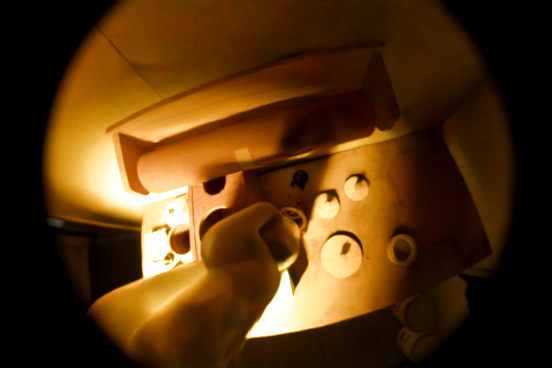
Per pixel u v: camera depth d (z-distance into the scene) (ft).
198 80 0.872
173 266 1.872
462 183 1.757
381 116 0.972
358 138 1.004
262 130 0.915
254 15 0.641
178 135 1.137
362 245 1.734
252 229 0.713
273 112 0.961
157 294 0.661
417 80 1.195
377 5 0.654
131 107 0.880
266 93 1.000
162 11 0.520
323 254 1.726
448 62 1.029
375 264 1.645
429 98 1.449
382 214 1.811
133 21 0.508
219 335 0.359
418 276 1.519
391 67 1.045
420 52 0.938
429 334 2.403
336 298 1.587
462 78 1.214
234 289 0.493
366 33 0.798
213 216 1.785
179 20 0.576
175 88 0.873
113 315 0.424
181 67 0.774
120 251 4.679
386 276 1.583
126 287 0.563
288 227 0.980
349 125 0.911
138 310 0.506
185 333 0.317
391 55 0.951
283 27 0.717
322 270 1.708
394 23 0.746
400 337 2.850
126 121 0.898
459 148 1.860
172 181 0.989
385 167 1.990
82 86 0.641
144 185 0.979
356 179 1.951
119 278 4.357
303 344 3.283
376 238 1.735
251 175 1.819
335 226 1.846
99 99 0.749
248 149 0.931
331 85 1.043
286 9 0.642
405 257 1.614
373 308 1.492
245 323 0.443
